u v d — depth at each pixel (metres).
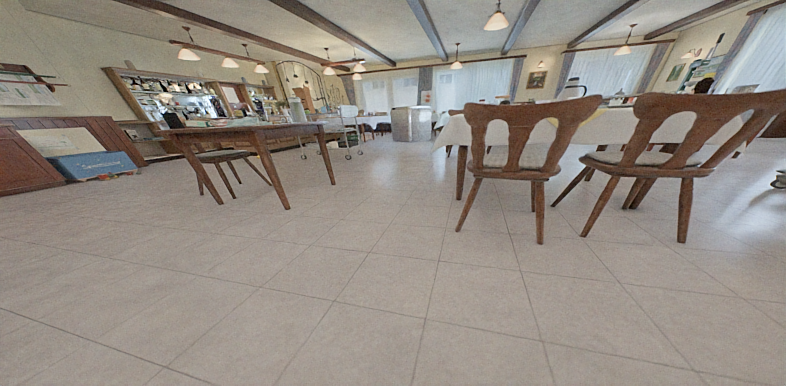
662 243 1.050
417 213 1.491
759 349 0.590
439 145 1.332
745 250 0.974
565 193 1.383
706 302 0.734
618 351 0.602
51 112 2.864
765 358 0.570
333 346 0.652
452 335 0.667
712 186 1.703
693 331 0.645
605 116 1.111
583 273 0.887
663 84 5.613
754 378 0.530
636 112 0.836
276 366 0.607
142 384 0.580
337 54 5.837
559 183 1.936
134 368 0.619
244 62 5.838
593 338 0.639
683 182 0.977
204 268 1.033
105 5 2.973
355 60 5.223
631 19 4.398
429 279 0.896
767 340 0.611
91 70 3.529
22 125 2.678
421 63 6.927
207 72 5.056
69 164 2.740
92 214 1.754
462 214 1.193
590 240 1.101
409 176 2.379
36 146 2.747
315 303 0.807
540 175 0.944
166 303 0.840
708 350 0.594
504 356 0.604
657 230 1.158
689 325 0.662
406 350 0.631
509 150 0.919
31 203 2.099
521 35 5.039
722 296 0.754
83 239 1.361
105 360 0.645
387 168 2.781
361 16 3.679
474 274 0.911
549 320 0.699
